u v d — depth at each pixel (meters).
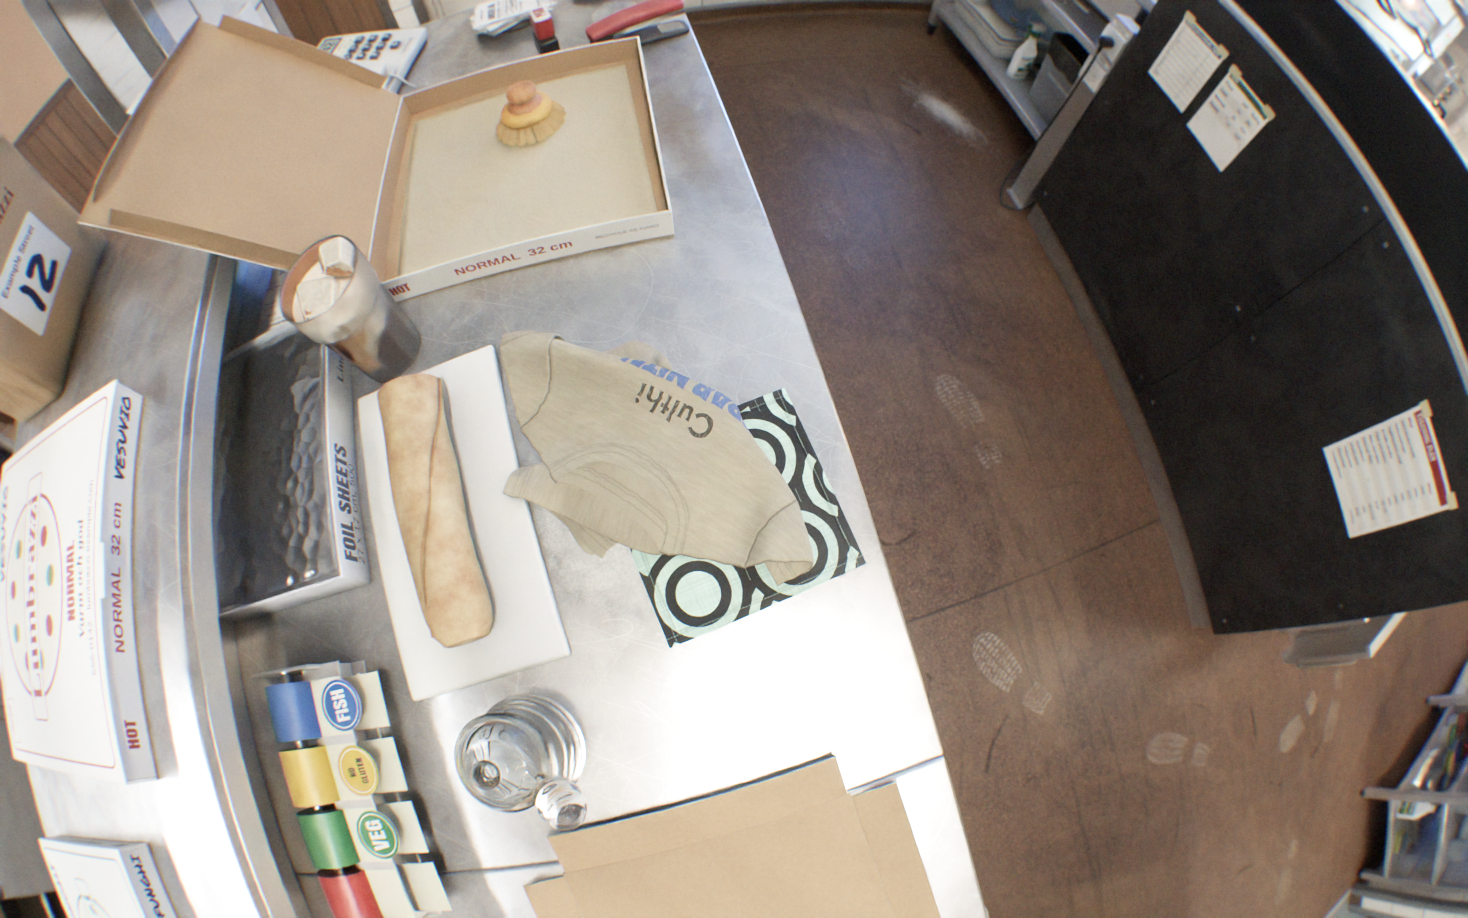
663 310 0.546
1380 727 1.351
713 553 0.481
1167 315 1.280
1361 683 1.401
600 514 0.467
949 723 1.309
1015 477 1.497
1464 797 0.701
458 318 0.528
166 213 0.291
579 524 0.475
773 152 1.740
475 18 0.641
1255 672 1.392
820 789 0.434
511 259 0.530
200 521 0.318
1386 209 0.568
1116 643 1.391
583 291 0.546
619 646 0.460
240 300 0.511
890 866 0.418
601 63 0.640
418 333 0.521
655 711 0.448
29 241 0.203
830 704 0.461
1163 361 1.343
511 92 0.540
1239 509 1.173
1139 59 1.024
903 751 0.453
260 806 0.354
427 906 0.347
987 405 1.547
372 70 0.559
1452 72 1.198
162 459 0.299
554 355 0.495
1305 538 0.965
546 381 0.507
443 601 0.396
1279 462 1.019
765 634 0.473
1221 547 1.255
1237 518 1.184
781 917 0.401
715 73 1.843
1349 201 0.649
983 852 1.217
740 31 1.937
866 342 1.567
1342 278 0.731
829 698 0.462
